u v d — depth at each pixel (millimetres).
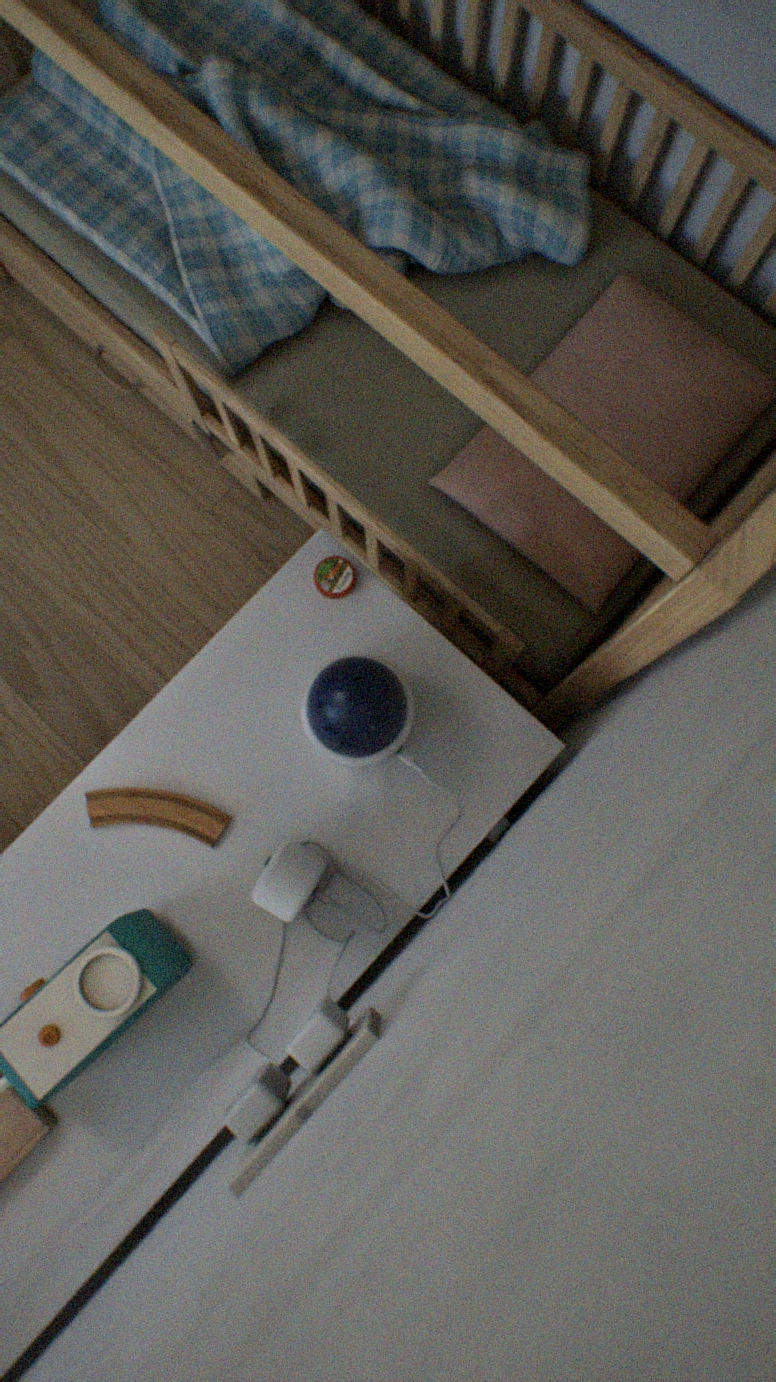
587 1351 155
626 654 873
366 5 1659
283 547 1774
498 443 1336
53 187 1471
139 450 1820
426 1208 274
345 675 803
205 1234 572
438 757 907
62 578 1769
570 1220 194
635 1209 176
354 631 934
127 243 1449
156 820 890
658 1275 154
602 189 1578
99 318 1536
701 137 1290
